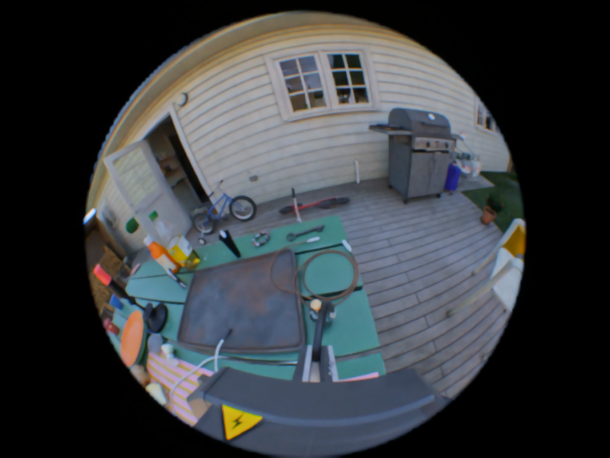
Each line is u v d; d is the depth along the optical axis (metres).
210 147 1.652
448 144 0.924
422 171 1.246
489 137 1.159
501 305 0.399
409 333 0.682
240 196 1.821
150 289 0.465
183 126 1.333
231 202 1.819
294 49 0.878
